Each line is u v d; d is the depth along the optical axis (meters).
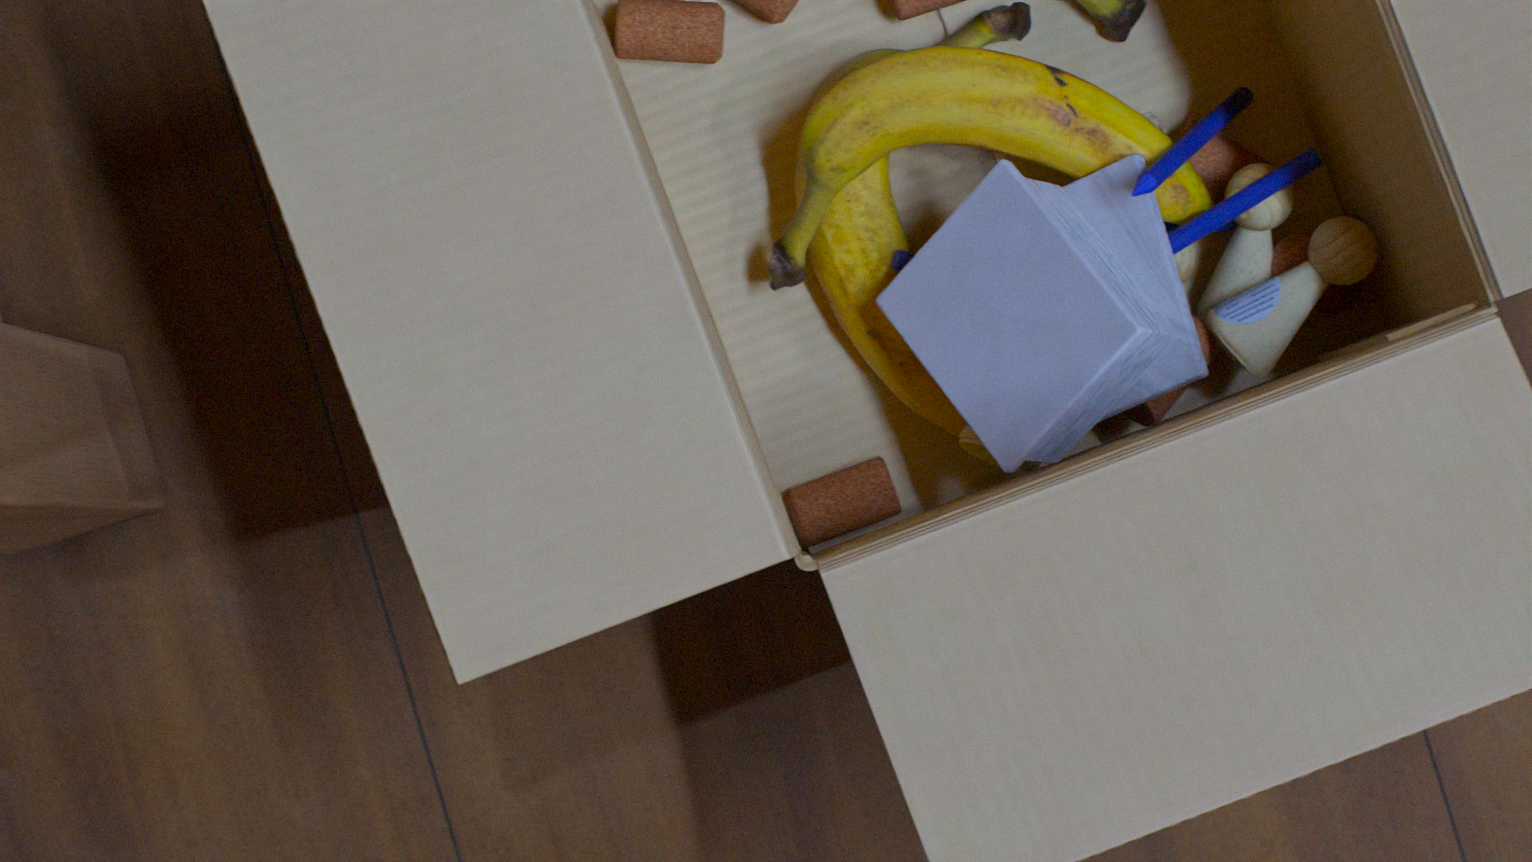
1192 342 1.218
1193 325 1.222
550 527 1.094
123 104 1.315
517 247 1.104
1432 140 1.126
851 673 1.310
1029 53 1.310
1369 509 1.101
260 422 1.312
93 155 1.315
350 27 1.097
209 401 1.313
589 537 1.098
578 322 1.106
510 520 1.091
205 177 1.315
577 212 1.111
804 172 1.284
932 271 1.238
